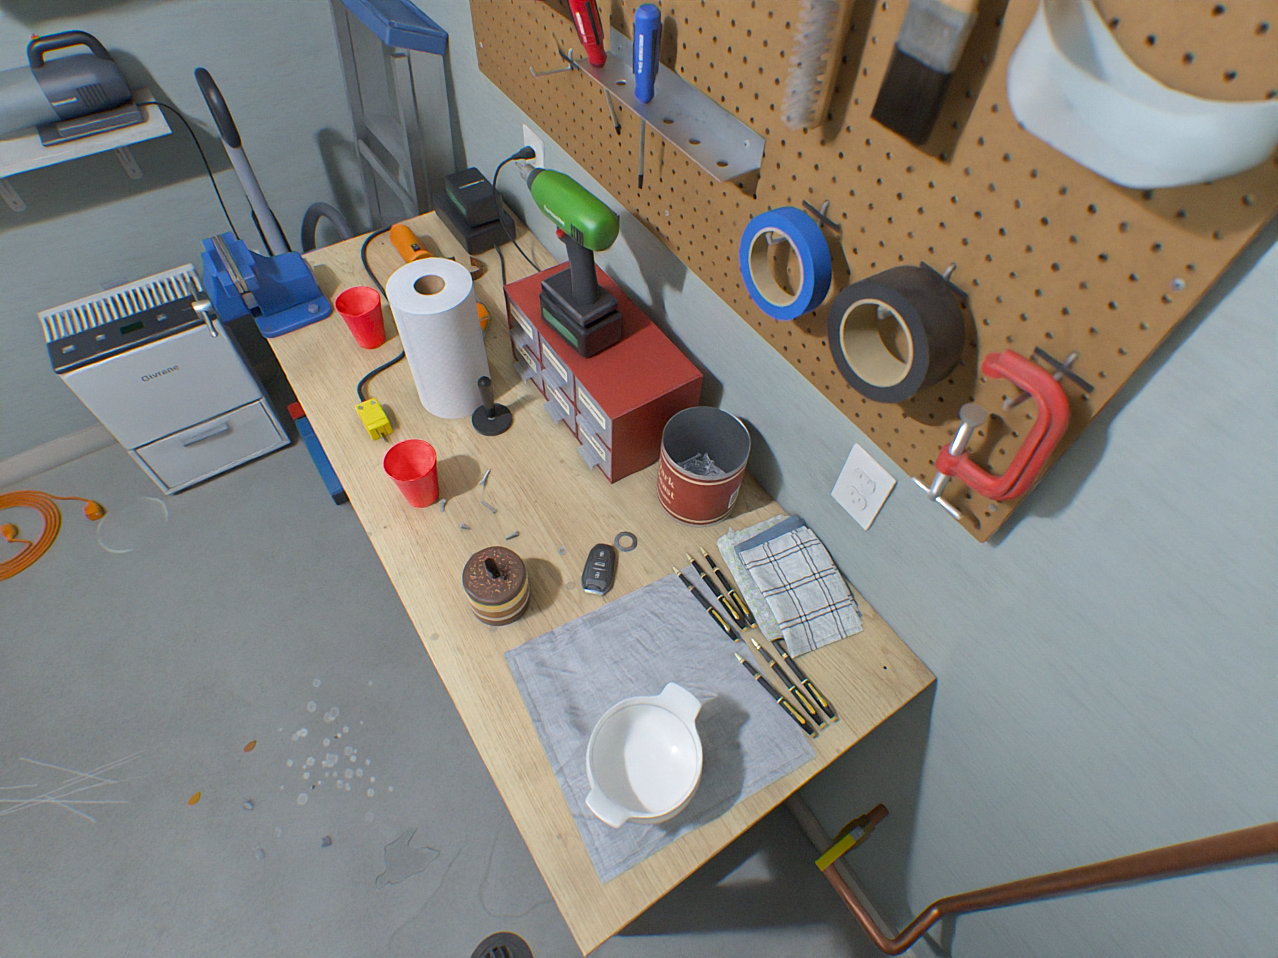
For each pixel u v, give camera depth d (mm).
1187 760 670
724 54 743
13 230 1704
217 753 1712
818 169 703
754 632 981
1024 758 874
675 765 852
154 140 1739
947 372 633
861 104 627
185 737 1730
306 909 1533
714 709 917
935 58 506
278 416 2250
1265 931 681
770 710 918
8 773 1671
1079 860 871
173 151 1778
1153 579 617
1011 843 980
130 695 1784
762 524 1059
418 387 1152
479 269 1376
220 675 1821
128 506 2103
